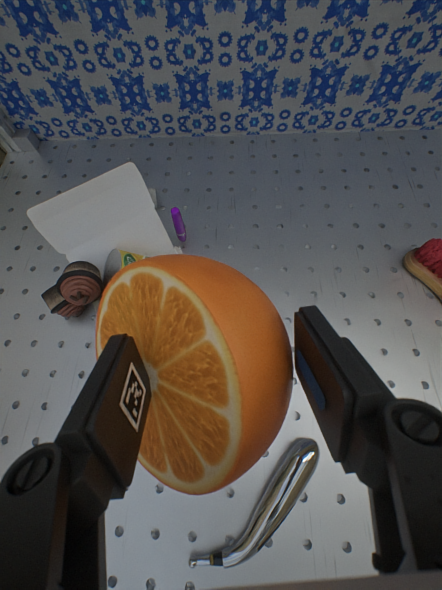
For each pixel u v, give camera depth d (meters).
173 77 0.530
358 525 0.339
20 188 0.611
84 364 0.441
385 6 0.426
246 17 0.443
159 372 0.099
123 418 0.076
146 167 0.615
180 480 0.097
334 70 0.510
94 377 0.073
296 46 0.477
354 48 0.477
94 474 0.062
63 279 0.373
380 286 0.466
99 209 0.370
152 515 0.355
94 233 0.389
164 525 0.350
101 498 0.063
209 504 0.356
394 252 0.491
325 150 0.605
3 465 0.389
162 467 0.105
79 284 0.373
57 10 0.443
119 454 0.071
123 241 0.418
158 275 0.092
